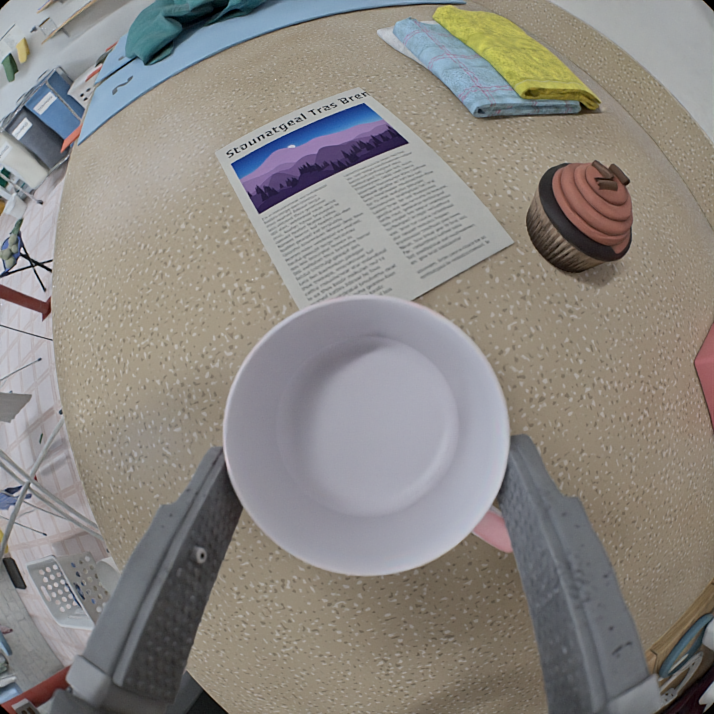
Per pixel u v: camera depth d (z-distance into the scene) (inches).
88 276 7.20
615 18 3.65
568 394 5.82
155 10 7.74
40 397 45.46
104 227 7.45
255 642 5.32
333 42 8.31
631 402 5.63
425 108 7.26
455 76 6.45
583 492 5.44
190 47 9.22
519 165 6.77
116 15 25.83
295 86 7.80
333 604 5.45
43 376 46.13
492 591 5.24
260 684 5.02
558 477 5.56
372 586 5.48
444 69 6.49
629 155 6.74
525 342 6.06
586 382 5.82
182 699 11.21
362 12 8.91
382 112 7.21
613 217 4.15
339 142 7.09
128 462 6.22
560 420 5.75
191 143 7.68
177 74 8.90
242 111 7.75
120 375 6.58
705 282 5.84
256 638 5.34
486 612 5.15
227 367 6.40
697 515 4.72
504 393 5.94
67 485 41.98
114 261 7.16
